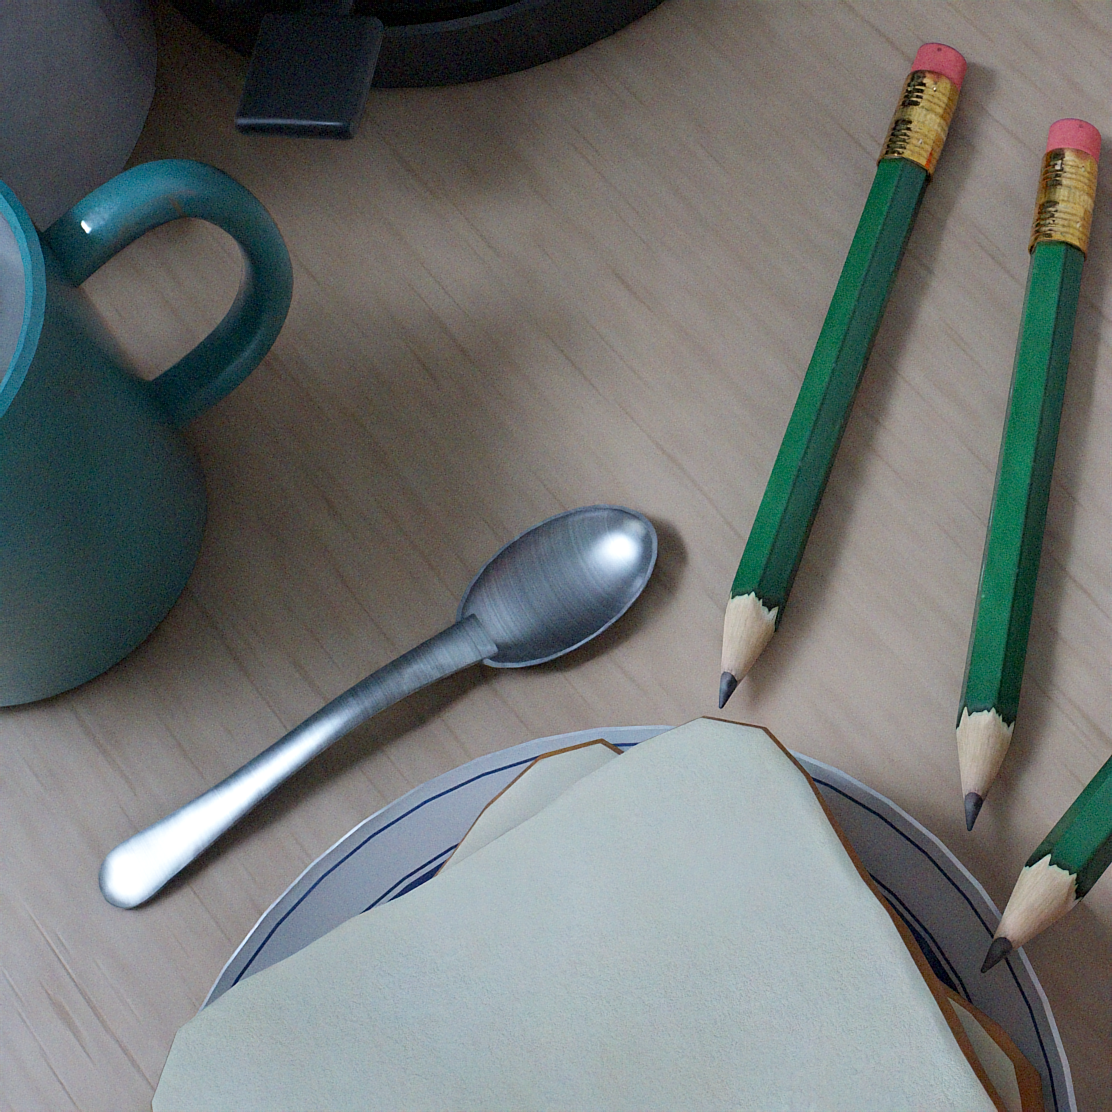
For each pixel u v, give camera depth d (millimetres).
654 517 458
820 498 452
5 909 426
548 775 392
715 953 363
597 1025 359
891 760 432
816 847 368
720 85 506
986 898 394
